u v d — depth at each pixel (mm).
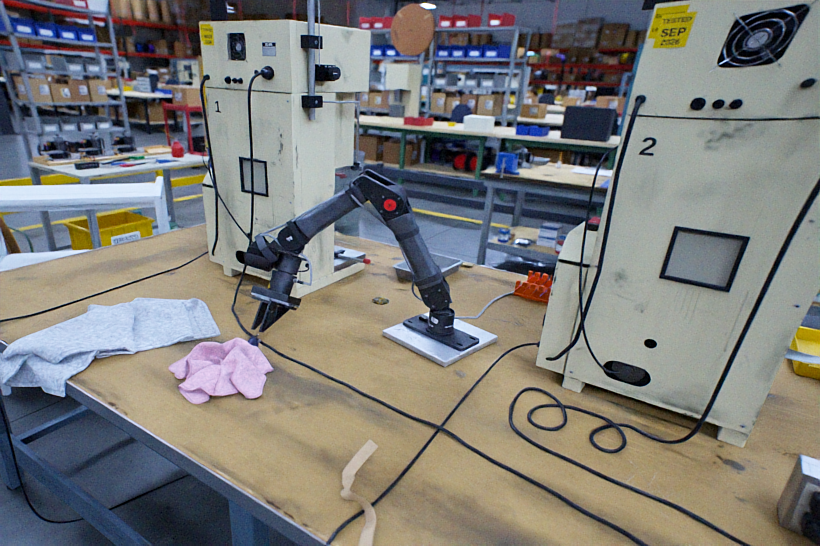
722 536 774
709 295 895
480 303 1511
